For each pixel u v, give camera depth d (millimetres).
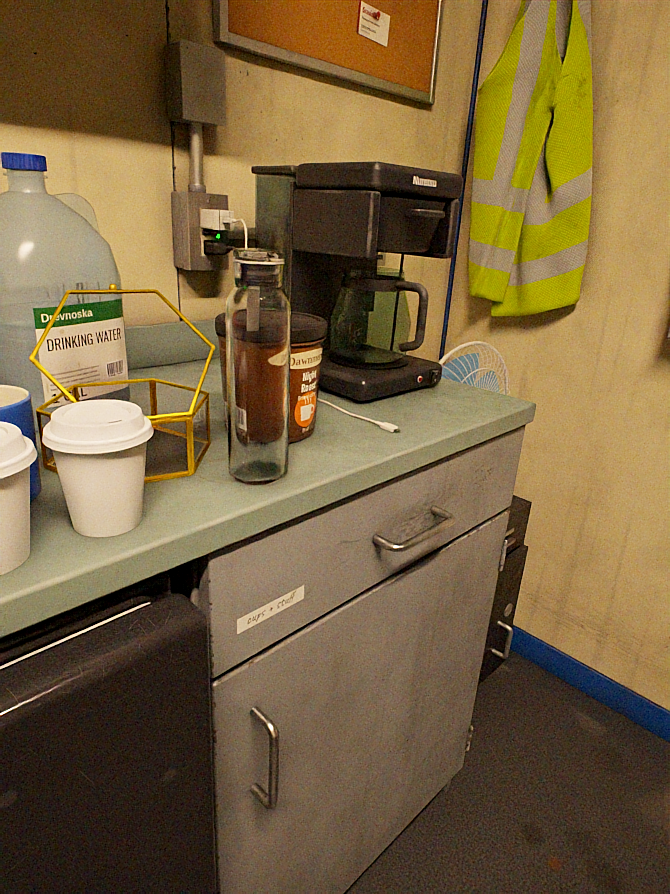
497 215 1273
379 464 659
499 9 1302
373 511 693
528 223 1281
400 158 1279
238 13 910
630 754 1355
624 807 1229
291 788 747
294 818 775
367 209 754
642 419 1278
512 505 1418
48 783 412
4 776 385
